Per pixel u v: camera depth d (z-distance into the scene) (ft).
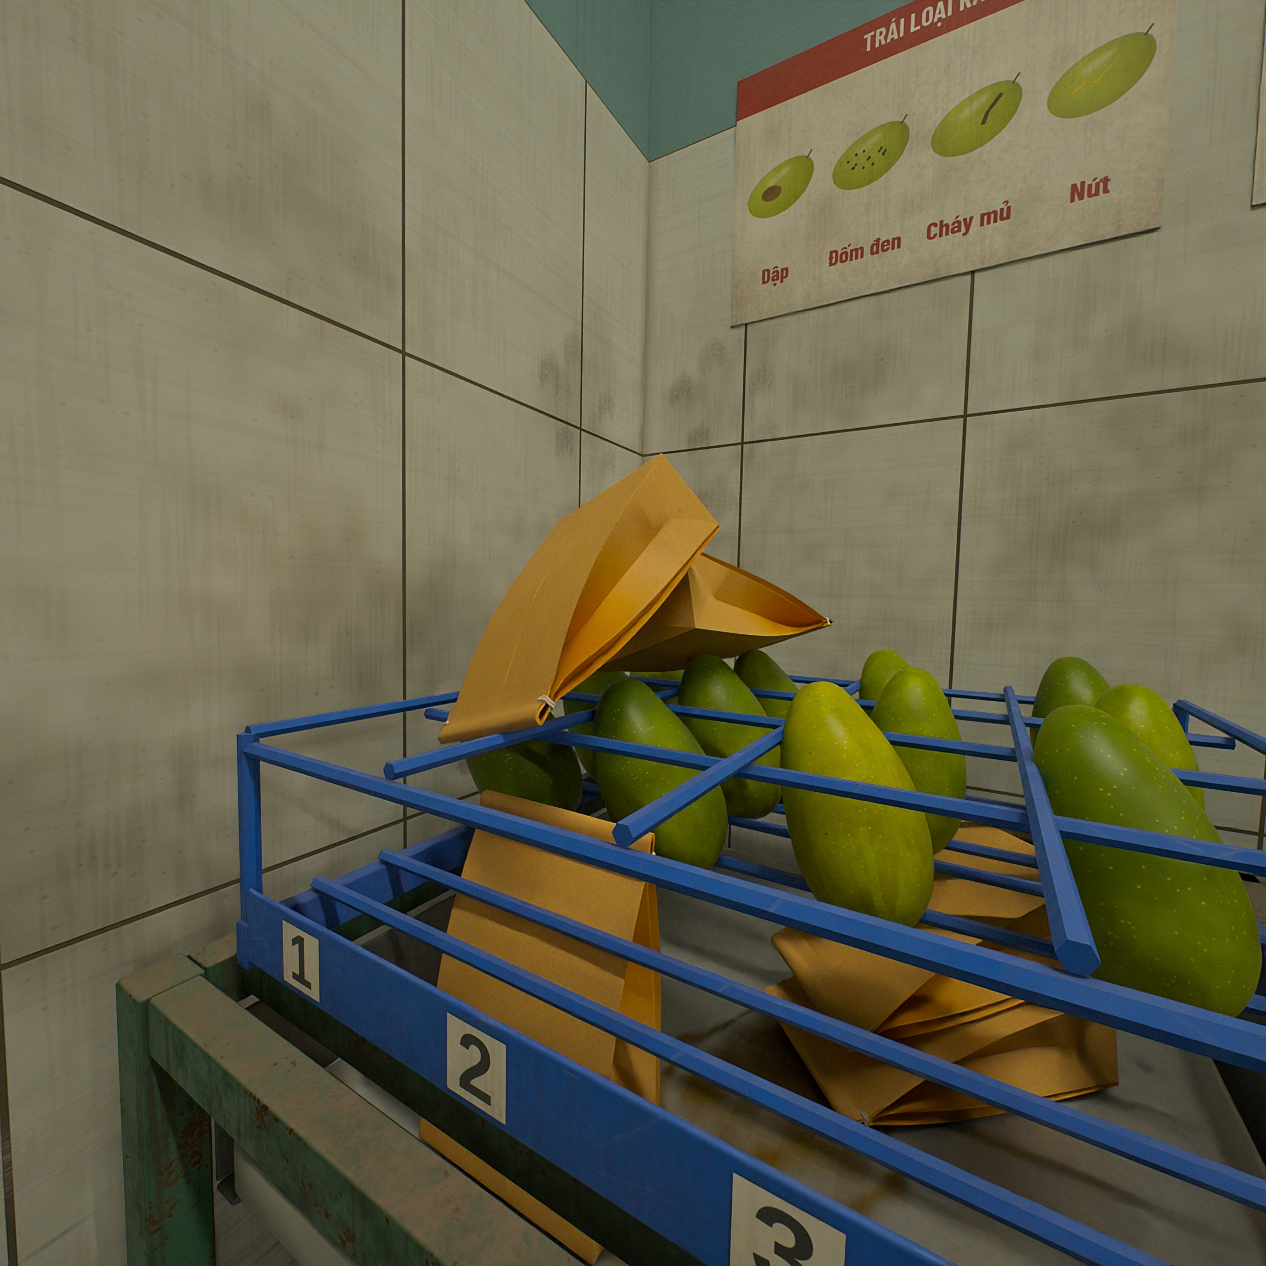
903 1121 1.135
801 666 2.376
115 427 1.085
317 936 0.873
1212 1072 1.198
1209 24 1.679
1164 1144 0.591
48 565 1.017
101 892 1.102
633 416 2.631
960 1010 1.190
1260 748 1.033
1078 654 1.903
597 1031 0.923
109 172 1.058
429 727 1.743
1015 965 0.421
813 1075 1.231
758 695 1.686
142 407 1.118
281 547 1.352
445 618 1.774
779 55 2.321
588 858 0.612
